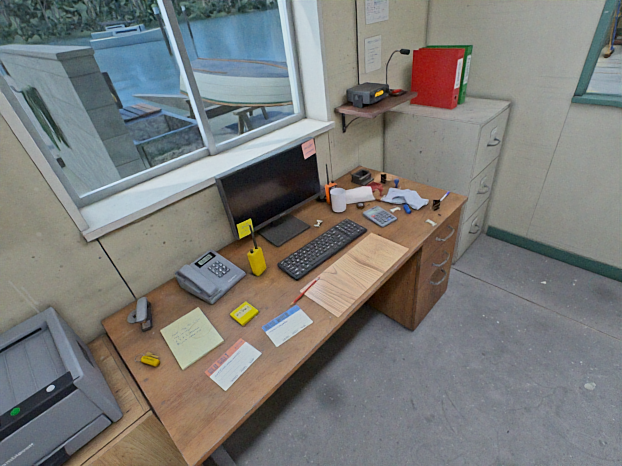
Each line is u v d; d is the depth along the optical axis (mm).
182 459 1170
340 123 1846
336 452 1457
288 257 1398
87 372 914
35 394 820
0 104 851
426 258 1609
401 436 1483
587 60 1668
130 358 1092
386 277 1283
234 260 1455
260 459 1464
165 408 942
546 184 2094
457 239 2199
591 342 1758
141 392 1060
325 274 1321
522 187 2206
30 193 961
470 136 1798
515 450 1397
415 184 1844
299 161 1475
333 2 1517
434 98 2007
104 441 942
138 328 1193
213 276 1321
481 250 2429
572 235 2137
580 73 1717
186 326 1168
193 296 1298
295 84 1739
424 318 1989
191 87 1348
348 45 1681
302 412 1611
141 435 994
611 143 1770
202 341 1109
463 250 2375
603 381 1589
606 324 1836
